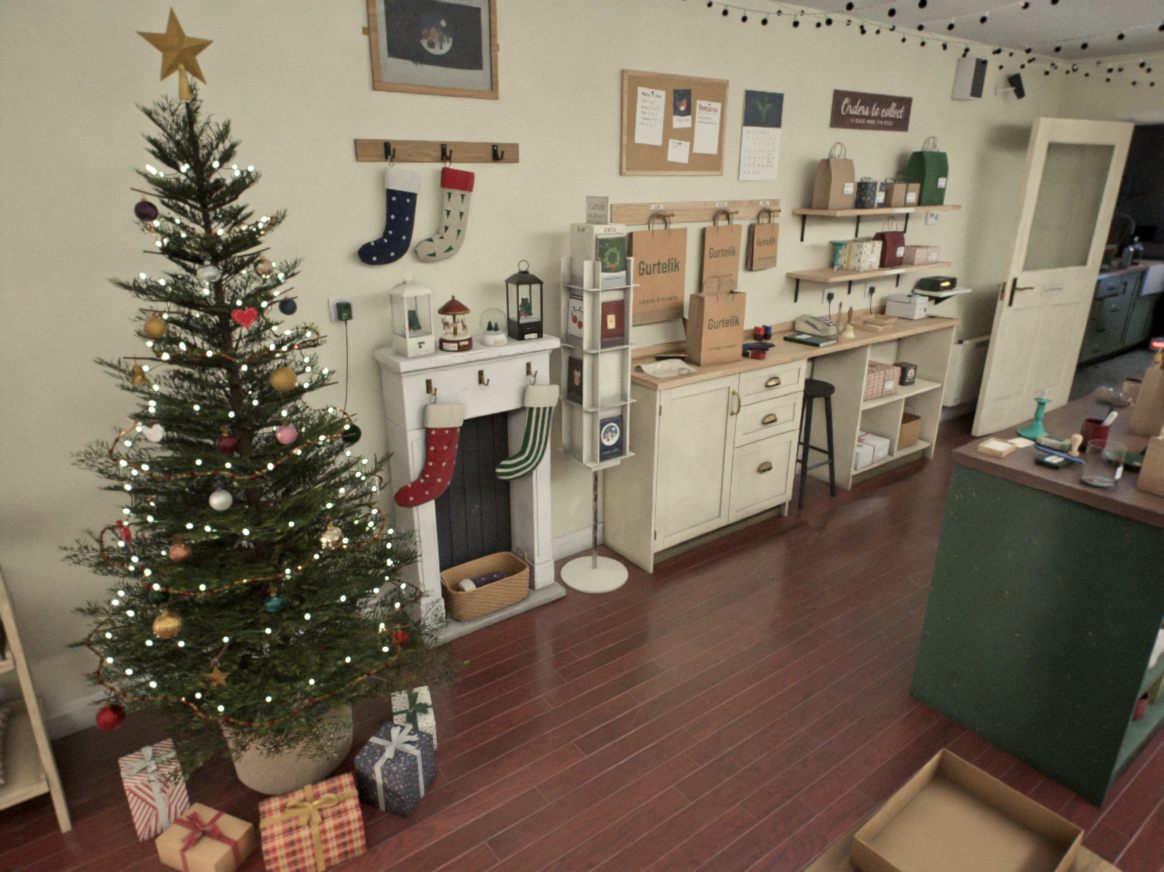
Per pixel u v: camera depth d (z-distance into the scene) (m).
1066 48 4.468
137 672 1.819
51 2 1.839
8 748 2.081
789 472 3.714
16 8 1.804
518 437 2.948
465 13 2.448
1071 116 4.995
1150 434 2.322
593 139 2.895
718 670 2.649
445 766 2.217
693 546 3.501
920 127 4.162
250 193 2.225
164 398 1.816
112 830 1.999
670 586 3.183
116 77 1.957
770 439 3.541
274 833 1.841
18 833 1.989
